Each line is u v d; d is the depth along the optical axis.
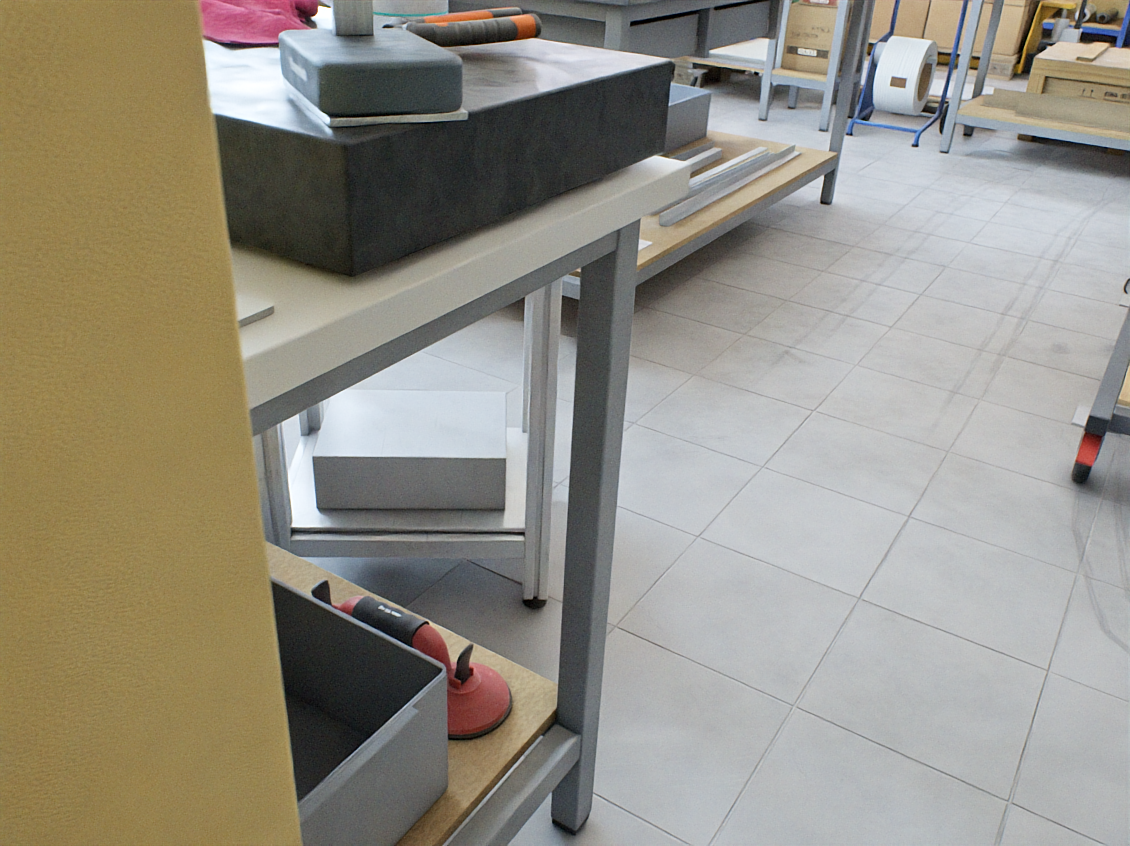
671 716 1.462
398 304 0.603
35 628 0.296
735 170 3.331
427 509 1.633
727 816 1.313
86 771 0.329
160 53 0.276
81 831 0.335
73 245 0.270
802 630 1.643
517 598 1.679
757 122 5.017
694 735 1.432
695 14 2.544
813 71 4.879
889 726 1.465
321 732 1.137
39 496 0.284
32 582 0.291
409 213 0.618
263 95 0.650
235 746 0.391
